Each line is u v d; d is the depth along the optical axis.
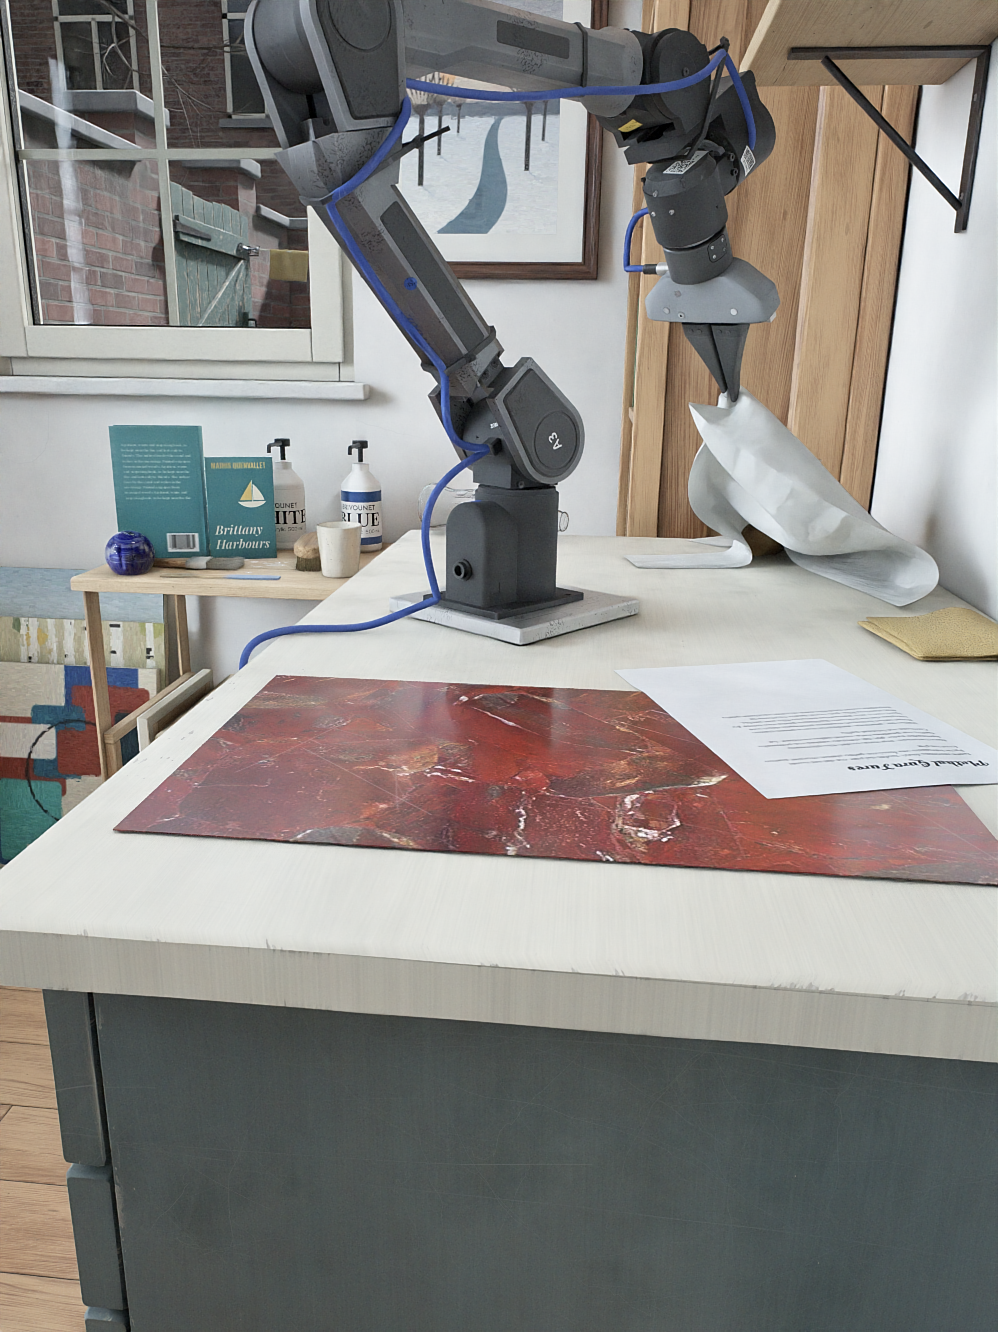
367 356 1.933
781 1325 0.384
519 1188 0.379
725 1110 0.359
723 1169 0.367
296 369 2.037
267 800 0.441
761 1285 0.380
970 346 0.891
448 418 0.682
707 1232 0.375
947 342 0.951
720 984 0.324
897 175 1.083
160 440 1.757
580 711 0.561
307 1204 0.391
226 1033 0.372
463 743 0.511
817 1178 0.364
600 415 1.919
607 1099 0.363
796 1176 0.364
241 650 2.131
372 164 0.587
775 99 1.087
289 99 0.619
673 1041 0.354
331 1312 0.406
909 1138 0.355
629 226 0.873
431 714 0.553
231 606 2.105
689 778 0.472
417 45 0.604
